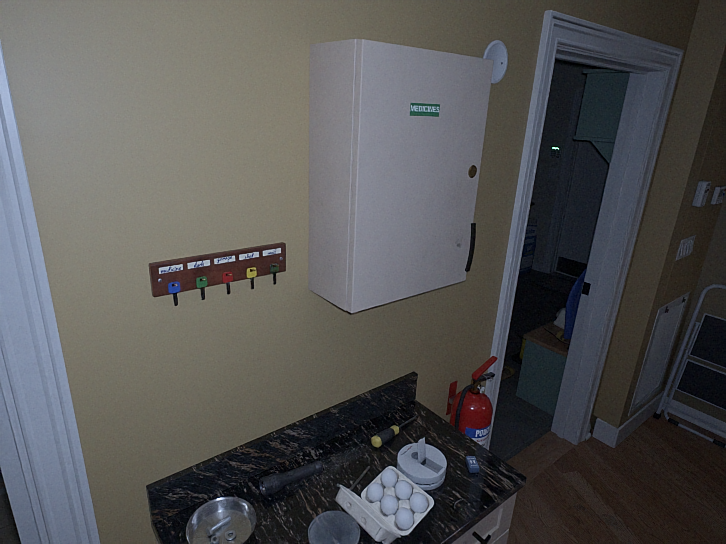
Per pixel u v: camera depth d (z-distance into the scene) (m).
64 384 0.855
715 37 2.048
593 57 1.701
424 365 1.582
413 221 1.079
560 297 4.987
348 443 1.351
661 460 2.664
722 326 2.761
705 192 2.322
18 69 0.703
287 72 0.970
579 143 5.250
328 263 1.076
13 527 2.071
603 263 2.425
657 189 2.333
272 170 1.014
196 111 0.880
